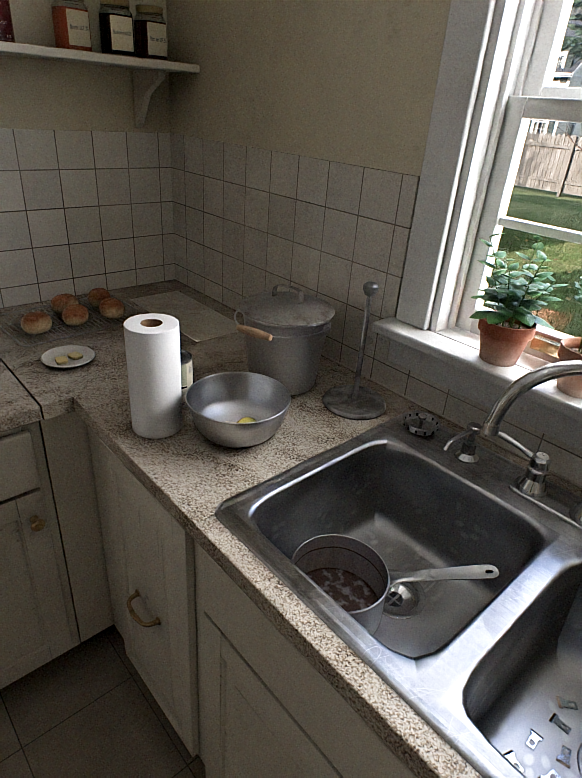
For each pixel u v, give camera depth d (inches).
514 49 36.47
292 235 55.20
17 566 49.38
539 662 34.42
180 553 37.56
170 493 35.37
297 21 47.59
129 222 68.19
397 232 45.24
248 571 30.00
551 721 31.47
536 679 33.69
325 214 50.88
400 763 24.16
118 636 65.16
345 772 28.23
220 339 58.34
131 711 57.42
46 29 54.42
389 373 50.24
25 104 55.79
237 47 54.23
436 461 40.61
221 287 67.77
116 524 47.44
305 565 39.23
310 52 47.44
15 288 62.13
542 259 35.26
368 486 43.83
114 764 52.81
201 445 40.46
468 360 40.69
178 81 63.31
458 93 37.67
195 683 44.49
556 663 34.65
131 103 62.85
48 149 58.64
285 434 42.61
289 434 42.65
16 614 51.32
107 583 58.89
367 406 46.51
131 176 66.00
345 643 26.40
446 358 41.88
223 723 41.05
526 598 29.58
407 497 43.11
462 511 39.37
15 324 56.88
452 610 38.06
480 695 28.00
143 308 64.96
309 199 51.99
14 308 62.08
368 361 51.87
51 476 48.68
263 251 59.48
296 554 37.26
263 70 52.37
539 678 33.80
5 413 42.45
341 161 48.14
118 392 46.63
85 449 49.97
